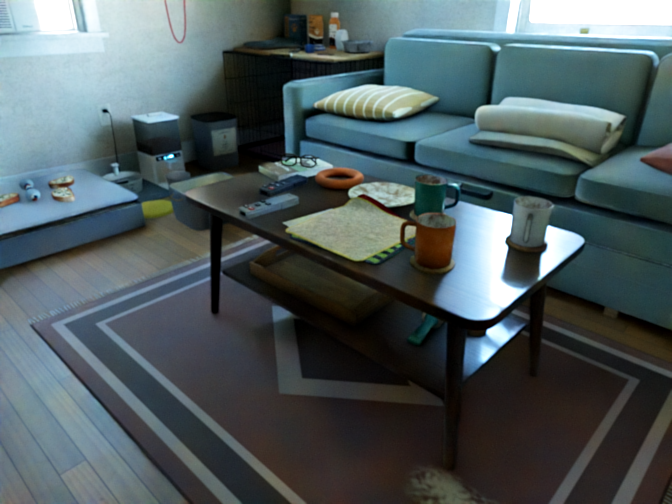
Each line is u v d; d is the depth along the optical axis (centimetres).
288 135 242.6
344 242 117.6
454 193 188.6
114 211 220.7
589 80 197.9
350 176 162.1
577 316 168.2
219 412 127.6
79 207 214.2
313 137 233.4
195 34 305.8
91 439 120.6
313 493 106.8
